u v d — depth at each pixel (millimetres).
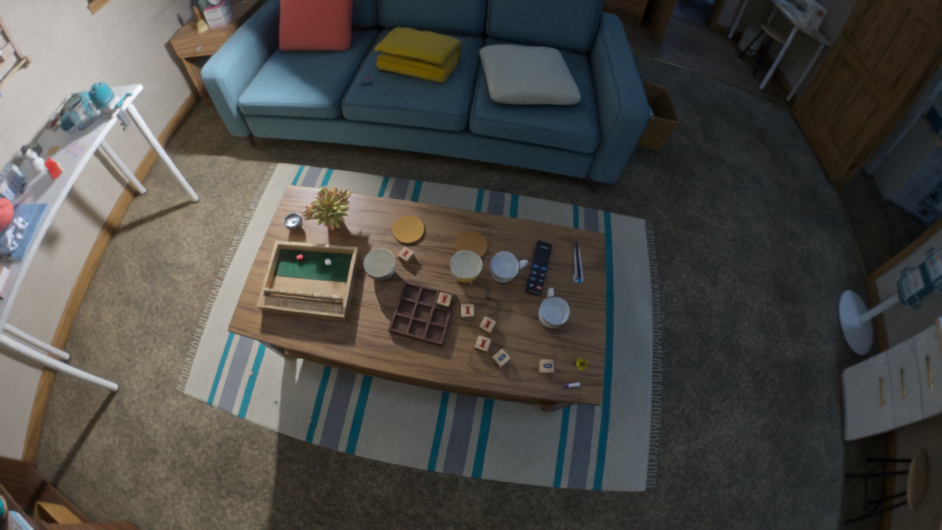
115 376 1353
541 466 1222
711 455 1177
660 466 1185
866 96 1392
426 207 1249
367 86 1570
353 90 1567
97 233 1627
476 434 1291
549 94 1422
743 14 2606
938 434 563
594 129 1454
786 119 2241
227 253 1670
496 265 1134
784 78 2447
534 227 1208
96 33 1280
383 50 1489
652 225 1720
